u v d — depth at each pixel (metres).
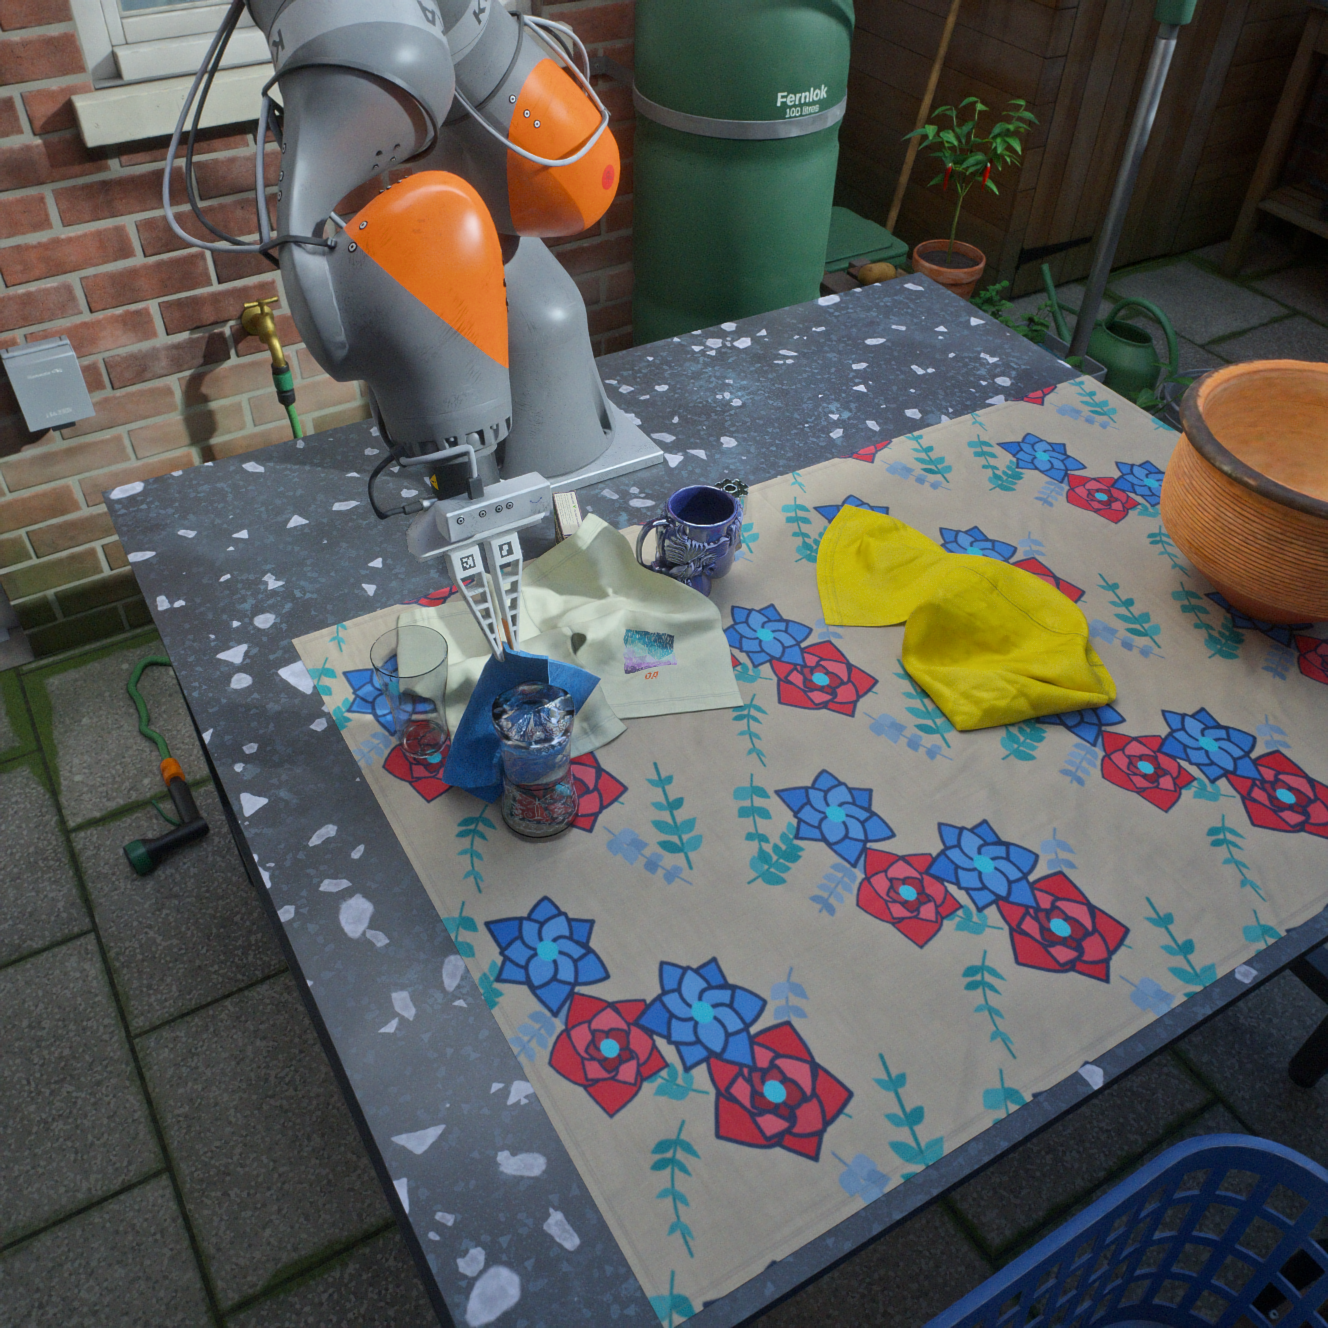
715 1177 0.879
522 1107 0.916
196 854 2.045
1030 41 3.106
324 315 0.855
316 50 0.858
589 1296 0.818
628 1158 0.888
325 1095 1.736
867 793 1.154
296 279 0.857
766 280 2.192
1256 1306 1.144
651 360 1.746
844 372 1.736
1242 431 1.397
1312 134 3.812
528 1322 0.804
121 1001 1.838
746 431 1.614
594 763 1.173
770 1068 0.944
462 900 1.052
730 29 1.895
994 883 1.080
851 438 1.608
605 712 1.201
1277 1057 1.816
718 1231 0.851
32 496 2.171
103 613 2.396
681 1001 0.985
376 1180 1.648
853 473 1.547
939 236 3.649
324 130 0.869
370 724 1.203
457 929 1.030
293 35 0.867
